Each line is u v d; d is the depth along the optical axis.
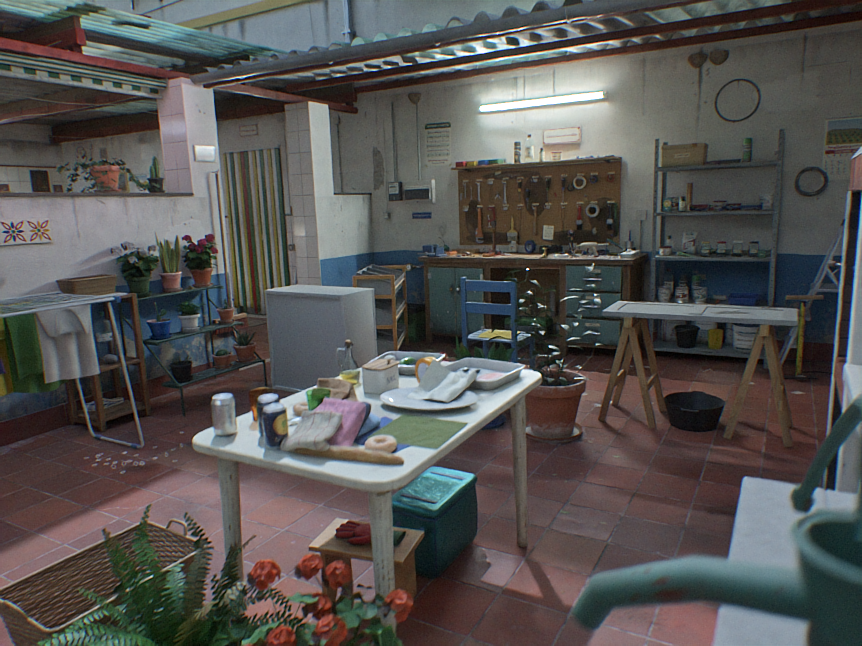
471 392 2.072
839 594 0.555
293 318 4.580
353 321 4.380
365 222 6.859
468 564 2.373
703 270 5.379
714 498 2.823
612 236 5.682
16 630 1.850
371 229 6.965
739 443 3.439
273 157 7.479
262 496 2.999
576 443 3.520
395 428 1.828
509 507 2.807
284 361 4.710
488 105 6.020
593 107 5.587
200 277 4.784
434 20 6.182
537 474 3.137
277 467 1.626
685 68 5.172
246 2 7.288
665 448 3.407
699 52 5.101
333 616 1.226
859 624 0.550
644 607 2.087
